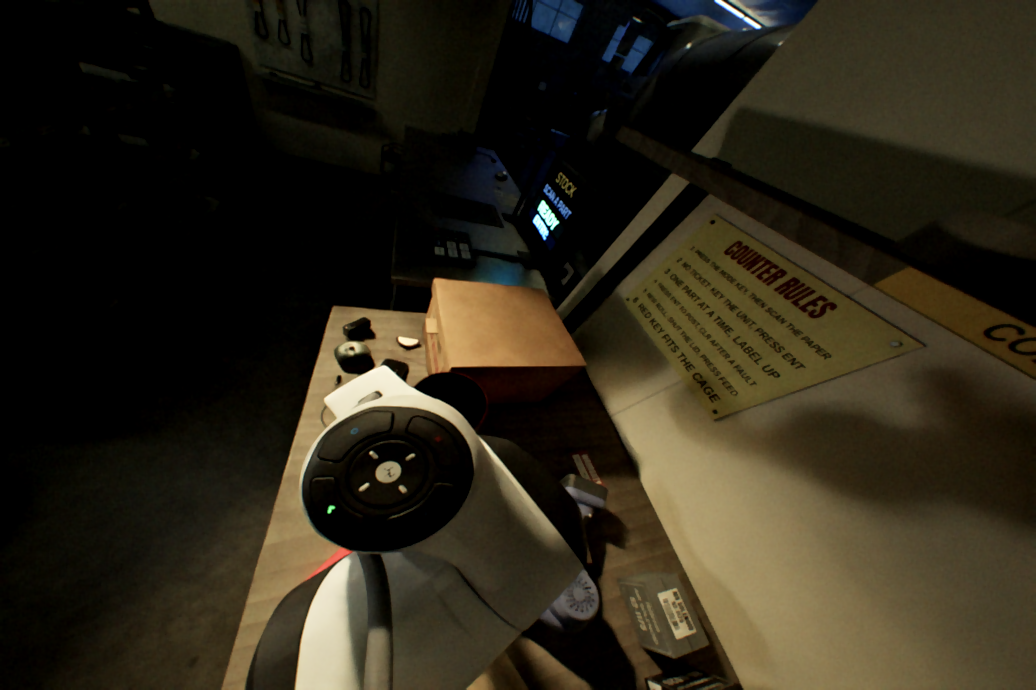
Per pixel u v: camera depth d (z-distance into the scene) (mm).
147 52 2251
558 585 158
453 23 2660
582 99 12880
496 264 1158
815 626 423
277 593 414
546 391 728
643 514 651
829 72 471
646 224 779
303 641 138
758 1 8282
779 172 519
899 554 364
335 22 2545
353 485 125
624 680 453
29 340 1164
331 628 139
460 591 144
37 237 1113
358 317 820
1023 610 294
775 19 8796
